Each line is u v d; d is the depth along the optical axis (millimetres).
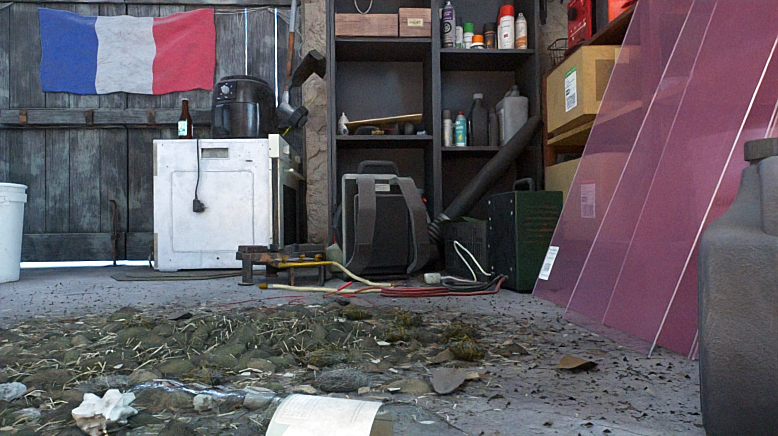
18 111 2676
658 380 650
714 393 460
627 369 698
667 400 577
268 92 2397
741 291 448
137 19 2800
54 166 2758
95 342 900
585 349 813
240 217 2199
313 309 1172
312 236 2517
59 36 2758
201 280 1937
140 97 2796
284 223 2310
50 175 2756
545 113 2177
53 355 769
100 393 611
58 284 1865
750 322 444
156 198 2189
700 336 474
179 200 2191
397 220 1818
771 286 436
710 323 463
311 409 342
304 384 653
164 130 2800
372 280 1816
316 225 2517
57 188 2758
